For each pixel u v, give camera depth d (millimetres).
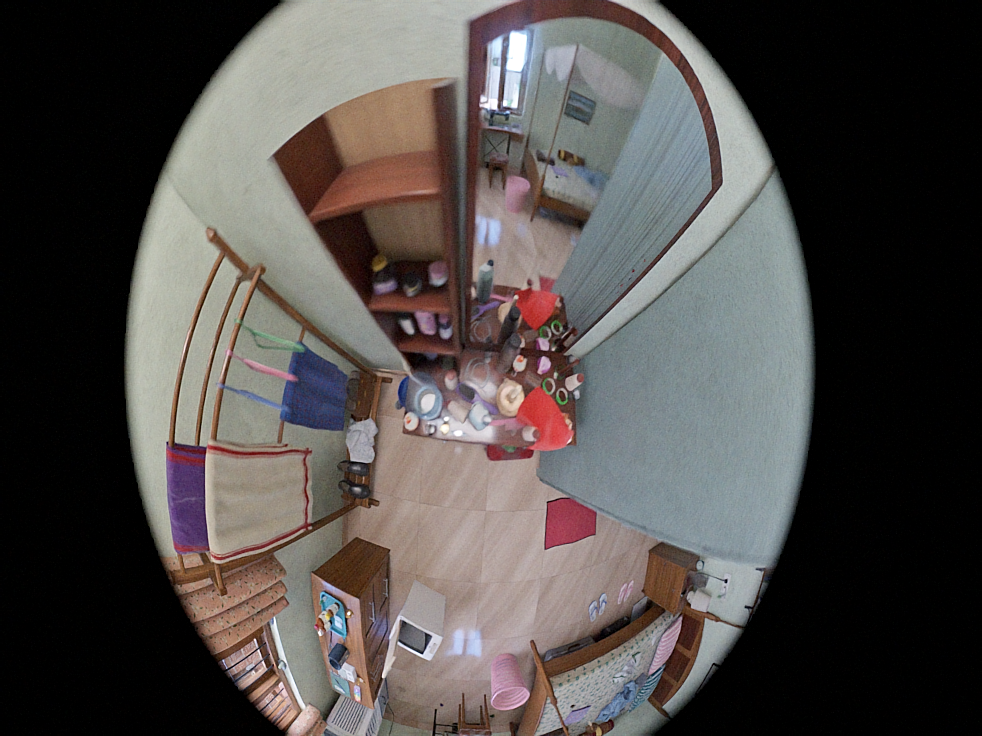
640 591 950
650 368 449
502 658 839
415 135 200
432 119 112
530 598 1082
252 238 296
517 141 191
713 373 212
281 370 681
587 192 230
